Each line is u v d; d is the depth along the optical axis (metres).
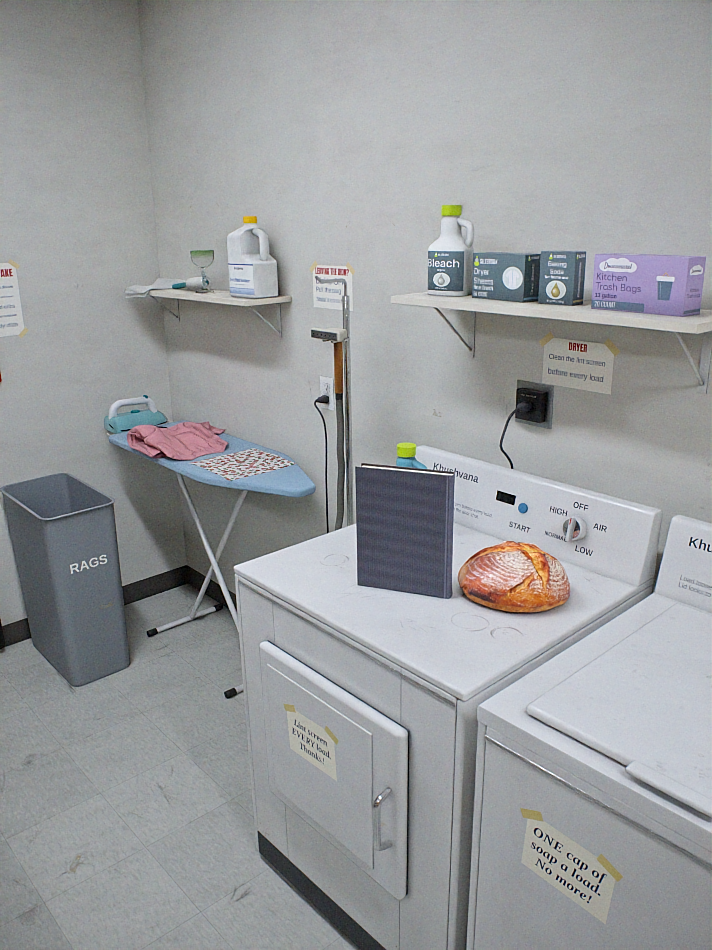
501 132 1.919
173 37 2.890
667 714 1.250
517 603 1.606
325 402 2.671
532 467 2.092
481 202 2.015
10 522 3.079
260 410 3.021
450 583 1.693
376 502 1.686
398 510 1.673
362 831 1.656
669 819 1.077
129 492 3.526
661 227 1.672
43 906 2.009
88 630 2.959
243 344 3.005
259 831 2.127
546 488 1.909
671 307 1.538
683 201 1.622
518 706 1.319
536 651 1.493
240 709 2.849
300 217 2.576
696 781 1.097
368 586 1.760
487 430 2.182
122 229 3.214
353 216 2.386
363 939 1.828
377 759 1.556
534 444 2.070
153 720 2.791
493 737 1.314
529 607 1.609
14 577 3.252
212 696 2.931
